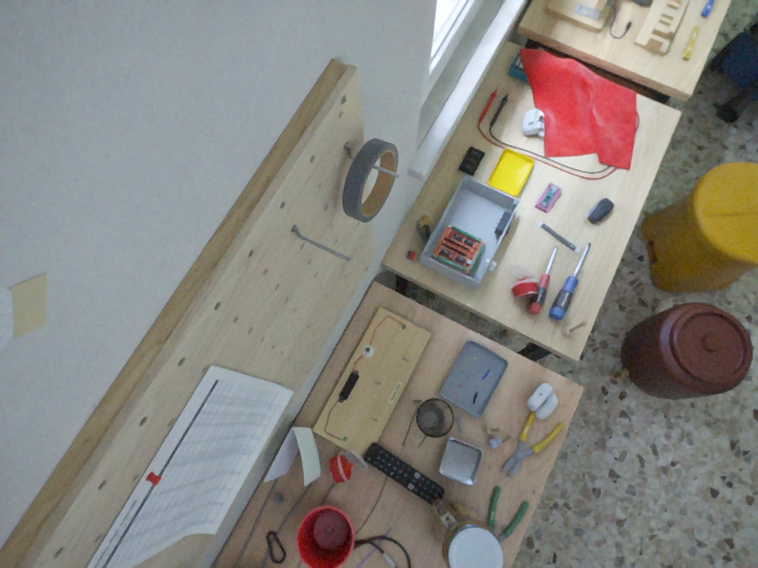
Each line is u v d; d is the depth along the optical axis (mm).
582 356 1854
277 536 999
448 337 1113
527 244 1155
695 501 1707
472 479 1018
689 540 1672
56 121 223
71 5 205
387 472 1008
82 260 278
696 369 1507
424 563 983
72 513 342
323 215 538
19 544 331
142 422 378
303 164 427
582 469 1740
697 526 1684
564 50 1313
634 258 1964
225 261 386
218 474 629
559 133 1237
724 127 2133
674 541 1671
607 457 1750
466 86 997
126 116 259
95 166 255
